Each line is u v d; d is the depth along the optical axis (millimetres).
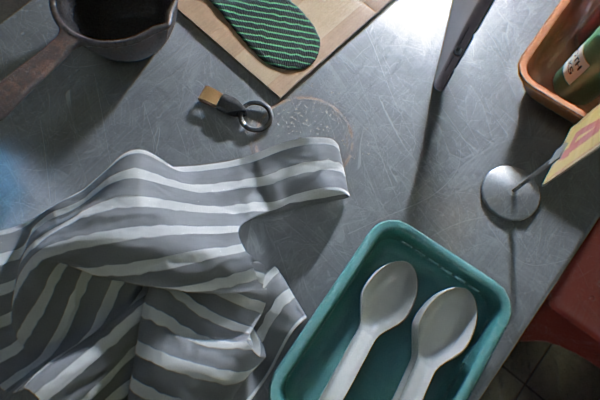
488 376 397
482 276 394
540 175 459
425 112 478
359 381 391
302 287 418
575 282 689
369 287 403
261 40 491
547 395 1070
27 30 496
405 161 460
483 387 394
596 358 710
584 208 448
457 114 479
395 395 347
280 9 504
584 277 692
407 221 440
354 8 512
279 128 468
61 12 439
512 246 434
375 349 399
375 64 495
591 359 722
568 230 441
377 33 508
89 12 477
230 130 466
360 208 443
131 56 447
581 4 520
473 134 472
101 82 479
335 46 495
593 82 443
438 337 386
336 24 504
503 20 519
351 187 450
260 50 487
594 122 331
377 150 463
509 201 440
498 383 1075
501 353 403
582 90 457
